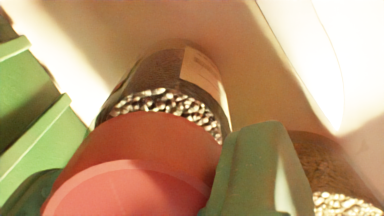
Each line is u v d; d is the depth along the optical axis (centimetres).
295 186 6.7
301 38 14.6
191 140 7.6
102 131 7.9
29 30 16.0
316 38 14.6
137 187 6.6
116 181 6.6
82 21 15.7
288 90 16.5
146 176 6.5
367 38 15.5
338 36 15.5
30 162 12.3
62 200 6.8
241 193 5.6
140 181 6.6
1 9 15.7
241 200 5.4
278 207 5.6
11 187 11.1
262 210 5.1
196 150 7.3
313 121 17.1
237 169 6.1
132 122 7.8
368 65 16.0
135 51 16.1
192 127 8.2
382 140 17.3
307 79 15.2
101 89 16.9
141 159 6.4
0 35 14.3
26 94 13.9
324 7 15.1
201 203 6.7
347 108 16.8
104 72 16.6
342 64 16.0
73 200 6.8
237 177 5.9
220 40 15.8
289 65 16.1
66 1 15.4
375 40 15.5
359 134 17.3
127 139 7.1
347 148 17.6
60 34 16.0
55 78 16.8
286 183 6.3
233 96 16.8
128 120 7.9
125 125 7.7
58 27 15.8
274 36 15.6
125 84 16.7
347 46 15.7
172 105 10.3
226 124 13.2
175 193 6.6
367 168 17.9
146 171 6.5
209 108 10.7
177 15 15.4
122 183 6.6
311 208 7.5
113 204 6.8
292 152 7.2
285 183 6.2
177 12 15.4
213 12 15.3
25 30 16.0
